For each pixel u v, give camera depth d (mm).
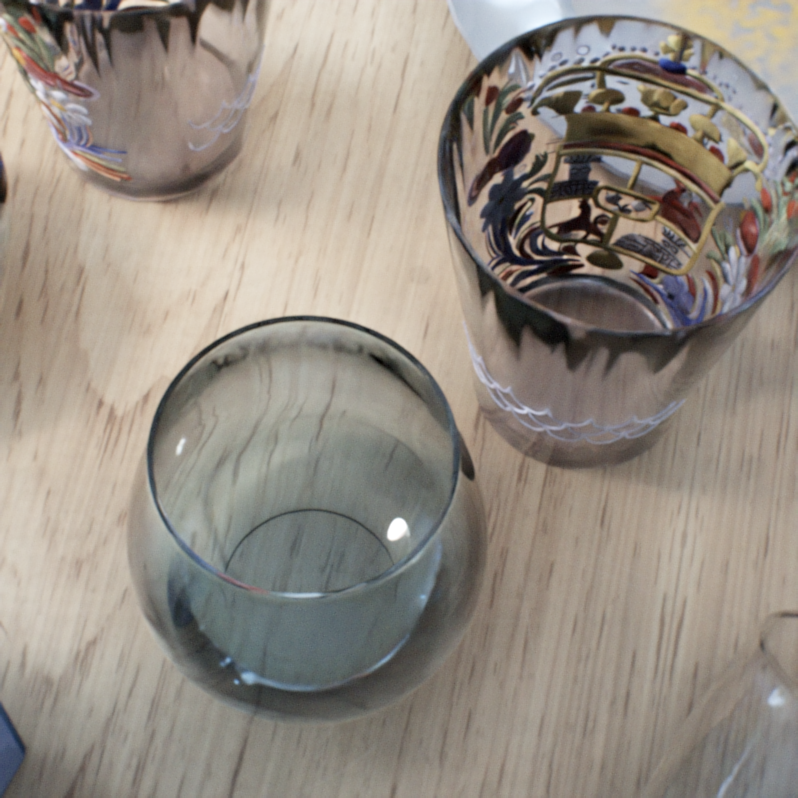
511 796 495
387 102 591
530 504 532
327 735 502
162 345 552
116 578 520
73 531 526
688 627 517
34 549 523
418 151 583
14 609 515
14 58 522
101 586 519
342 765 498
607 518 531
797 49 598
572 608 519
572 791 496
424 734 502
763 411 547
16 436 538
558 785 497
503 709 506
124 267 563
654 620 518
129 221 570
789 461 540
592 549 527
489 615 518
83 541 525
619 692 508
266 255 566
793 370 553
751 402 548
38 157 580
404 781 496
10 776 489
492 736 502
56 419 541
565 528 529
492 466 537
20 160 579
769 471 538
